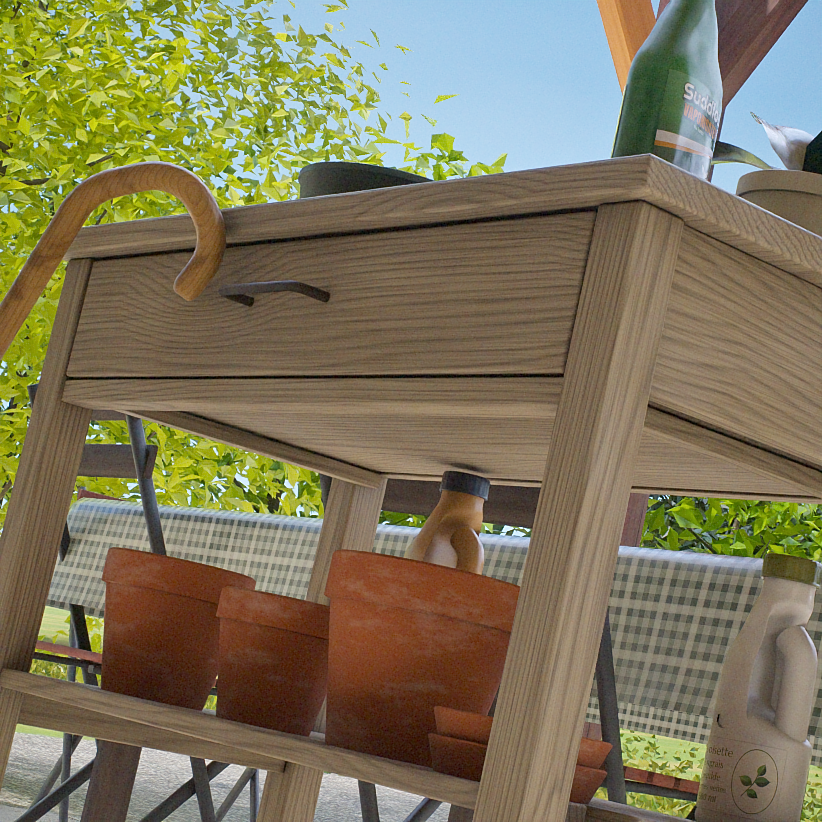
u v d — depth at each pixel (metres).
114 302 1.707
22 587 1.723
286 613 1.525
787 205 1.457
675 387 1.248
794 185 1.455
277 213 1.509
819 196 1.454
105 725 1.786
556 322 1.252
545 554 1.200
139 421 3.133
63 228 1.538
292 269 1.504
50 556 1.739
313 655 1.536
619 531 1.208
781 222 1.273
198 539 3.158
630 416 1.213
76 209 1.539
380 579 1.386
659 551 2.387
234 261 1.572
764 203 1.467
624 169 1.214
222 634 1.558
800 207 1.455
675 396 1.248
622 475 1.209
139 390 1.640
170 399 1.598
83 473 3.317
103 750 3.374
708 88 1.290
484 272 1.322
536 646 1.185
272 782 1.916
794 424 1.317
